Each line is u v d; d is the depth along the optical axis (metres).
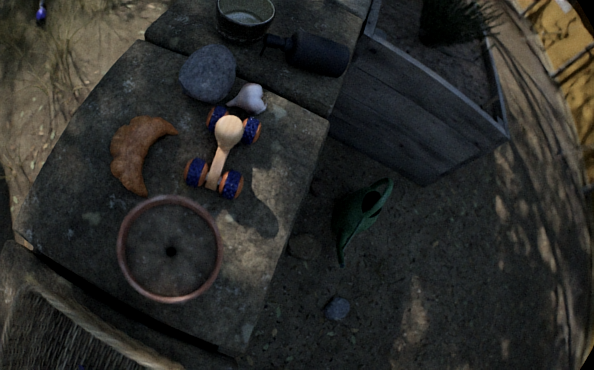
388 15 1.089
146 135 0.418
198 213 0.360
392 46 0.917
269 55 0.597
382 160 1.479
